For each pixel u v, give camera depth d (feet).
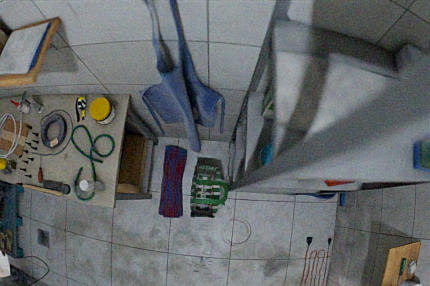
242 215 5.506
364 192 4.304
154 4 1.543
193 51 2.196
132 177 4.653
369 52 1.519
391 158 1.341
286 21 1.556
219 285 5.142
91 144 3.102
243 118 3.954
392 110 0.361
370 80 1.356
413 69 0.284
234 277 5.184
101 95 3.334
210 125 4.250
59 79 2.831
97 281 5.111
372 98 0.436
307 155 0.842
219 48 2.112
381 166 1.331
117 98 3.318
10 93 3.258
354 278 3.865
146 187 5.124
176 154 5.559
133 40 2.027
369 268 3.457
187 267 5.246
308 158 0.829
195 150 4.249
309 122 1.326
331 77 1.362
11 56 1.403
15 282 3.979
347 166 1.335
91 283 5.090
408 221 2.702
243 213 5.515
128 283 5.130
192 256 5.306
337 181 2.631
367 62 1.497
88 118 3.261
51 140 3.198
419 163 1.251
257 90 2.922
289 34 1.530
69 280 5.075
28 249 5.209
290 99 1.367
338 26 1.509
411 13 1.031
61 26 1.696
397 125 0.345
